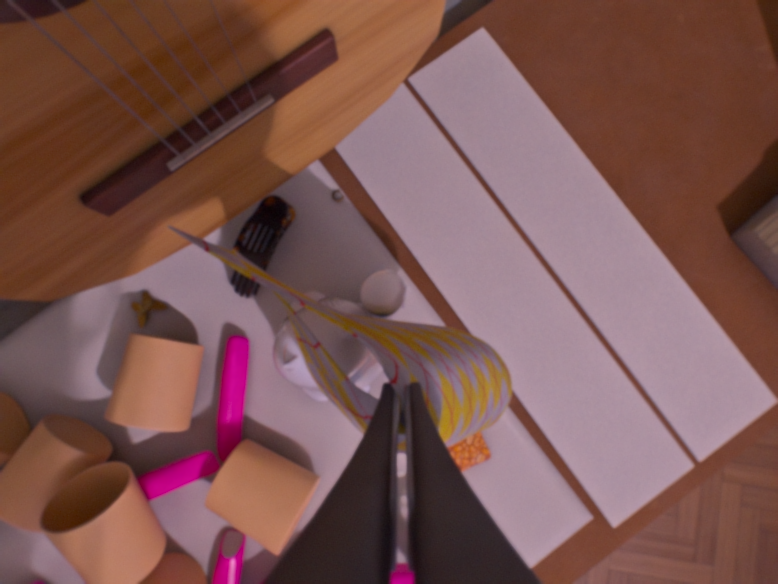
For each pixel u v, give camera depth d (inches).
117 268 16.28
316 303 8.48
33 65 8.30
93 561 18.10
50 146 10.05
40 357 23.42
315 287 23.59
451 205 23.86
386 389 6.24
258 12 10.45
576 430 22.69
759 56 24.49
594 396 22.84
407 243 23.69
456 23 28.59
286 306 9.01
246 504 19.69
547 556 22.20
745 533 51.97
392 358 6.57
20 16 7.48
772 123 24.13
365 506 4.00
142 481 21.07
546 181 23.91
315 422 22.92
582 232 23.63
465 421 10.67
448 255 23.61
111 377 23.28
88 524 17.54
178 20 8.70
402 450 7.74
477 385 12.18
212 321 23.48
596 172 23.93
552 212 23.75
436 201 23.89
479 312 23.31
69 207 12.08
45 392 23.25
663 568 51.73
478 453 22.16
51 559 22.46
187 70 10.62
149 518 19.61
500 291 23.40
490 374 14.15
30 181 10.53
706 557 51.78
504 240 23.64
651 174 23.94
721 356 22.94
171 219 15.73
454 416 9.35
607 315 23.21
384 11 13.23
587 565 22.13
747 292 23.29
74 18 8.04
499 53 24.62
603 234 23.61
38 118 9.28
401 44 15.27
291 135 15.89
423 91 24.47
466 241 23.66
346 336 16.86
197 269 23.75
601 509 22.32
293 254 23.77
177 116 11.69
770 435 52.96
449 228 23.74
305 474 20.84
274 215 22.74
